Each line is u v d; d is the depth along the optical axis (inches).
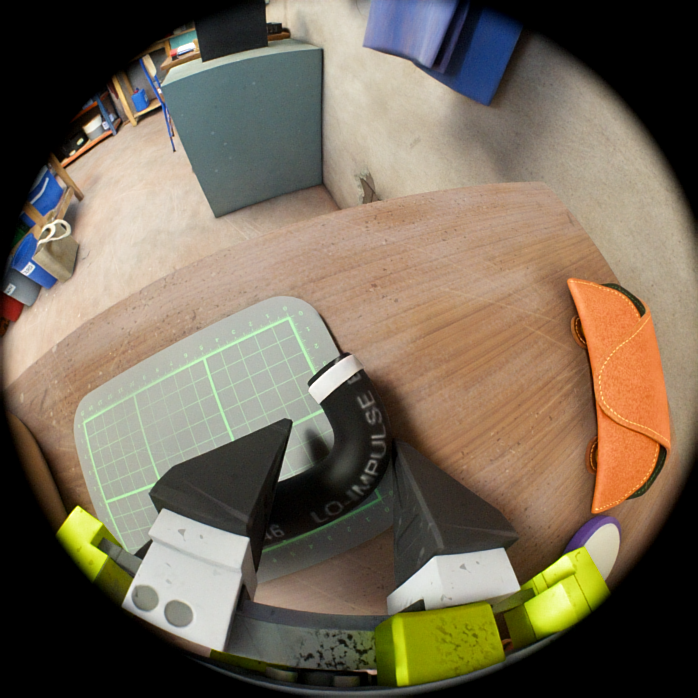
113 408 3.98
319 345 4.91
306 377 4.69
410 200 6.70
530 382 5.22
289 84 25.85
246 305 5.19
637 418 3.72
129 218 42.55
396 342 5.23
